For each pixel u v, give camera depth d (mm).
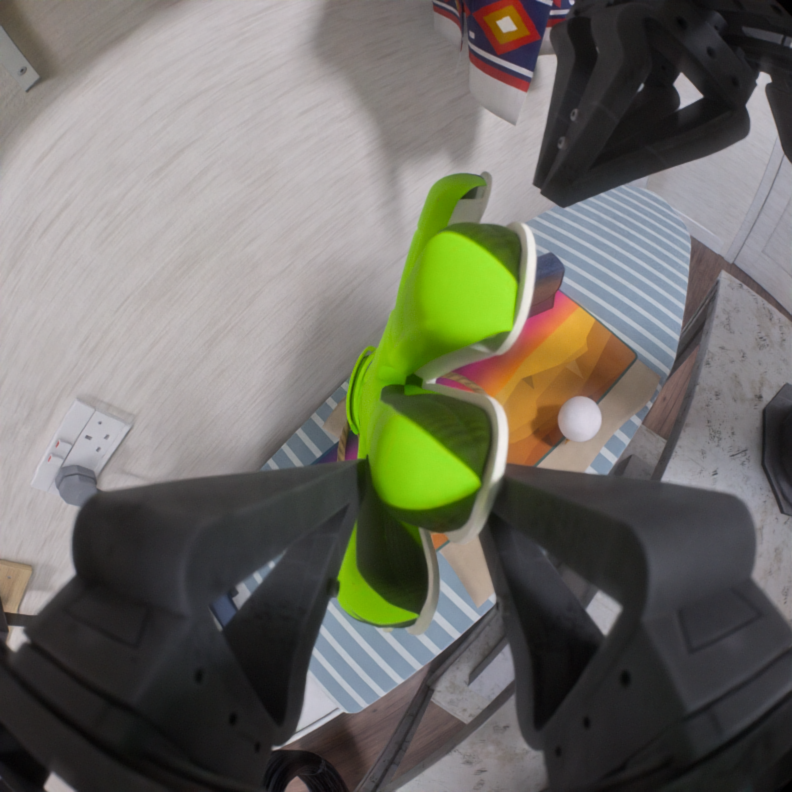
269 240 363
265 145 282
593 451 374
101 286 254
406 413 79
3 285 170
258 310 415
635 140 73
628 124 83
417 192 462
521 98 213
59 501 326
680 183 1157
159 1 105
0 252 153
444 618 352
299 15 191
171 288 314
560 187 95
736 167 799
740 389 344
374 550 104
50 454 282
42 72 83
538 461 388
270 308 426
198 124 223
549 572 64
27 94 87
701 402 362
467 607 350
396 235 494
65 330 246
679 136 58
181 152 232
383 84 305
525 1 132
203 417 453
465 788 254
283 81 241
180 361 375
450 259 79
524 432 405
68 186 174
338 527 80
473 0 148
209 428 473
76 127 145
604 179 85
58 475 299
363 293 529
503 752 270
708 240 1239
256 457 593
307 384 572
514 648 56
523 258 74
